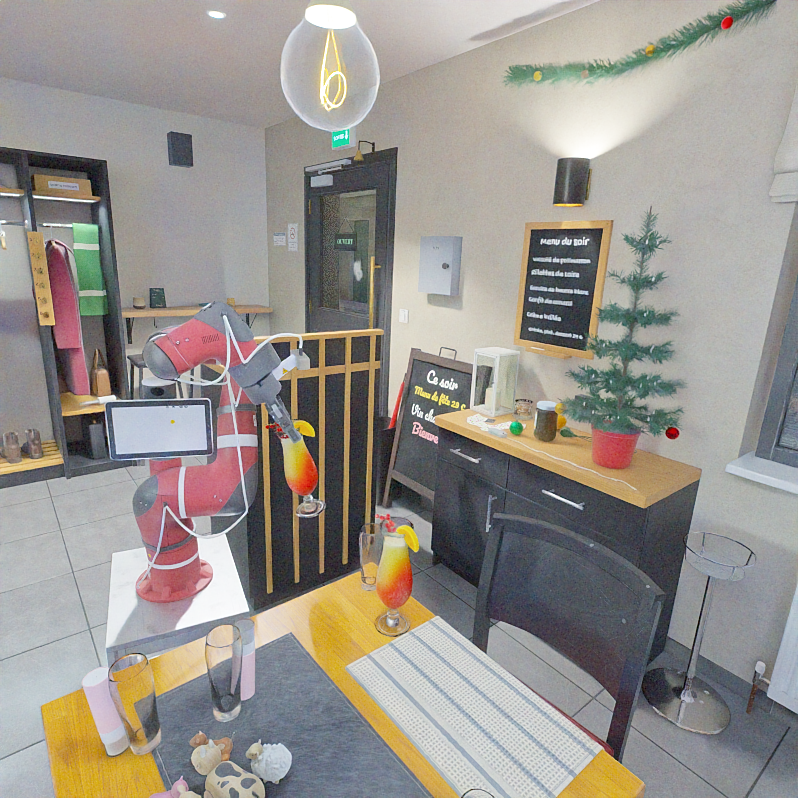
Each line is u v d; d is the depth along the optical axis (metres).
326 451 2.246
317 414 2.173
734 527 1.828
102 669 0.777
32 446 3.361
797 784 1.568
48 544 2.649
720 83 1.685
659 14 1.801
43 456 3.458
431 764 0.793
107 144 3.594
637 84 1.889
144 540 1.407
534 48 2.200
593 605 1.245
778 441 1.761
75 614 2.158
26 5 2.197
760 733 1.736
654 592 1.089
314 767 0.778
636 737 1.702
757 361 1.706
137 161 3.728
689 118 1.770
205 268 4.193
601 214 2.062
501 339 2.552
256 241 4.402
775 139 1.591
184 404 1.358
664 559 1.857
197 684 0.917
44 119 3.353
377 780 0.762
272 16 2.203
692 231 1.809
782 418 1.732
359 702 0.899
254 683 0.898
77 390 3.319
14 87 3.228
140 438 1.352
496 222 2.481
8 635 2.028
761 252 1.658
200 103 3.572
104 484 3.338
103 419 3.970
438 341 2.915
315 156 3.675
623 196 1.984
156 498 1.294
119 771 0.764
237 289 4.396
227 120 4.011
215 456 2.288
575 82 2.075
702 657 1.970
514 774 0.781
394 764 0.788
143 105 3.672
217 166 4.071
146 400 1.331
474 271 2.633
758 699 1.833
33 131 3.333
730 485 1.820
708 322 1.807
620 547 1.752
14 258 3.412
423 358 2.952
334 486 2.318
